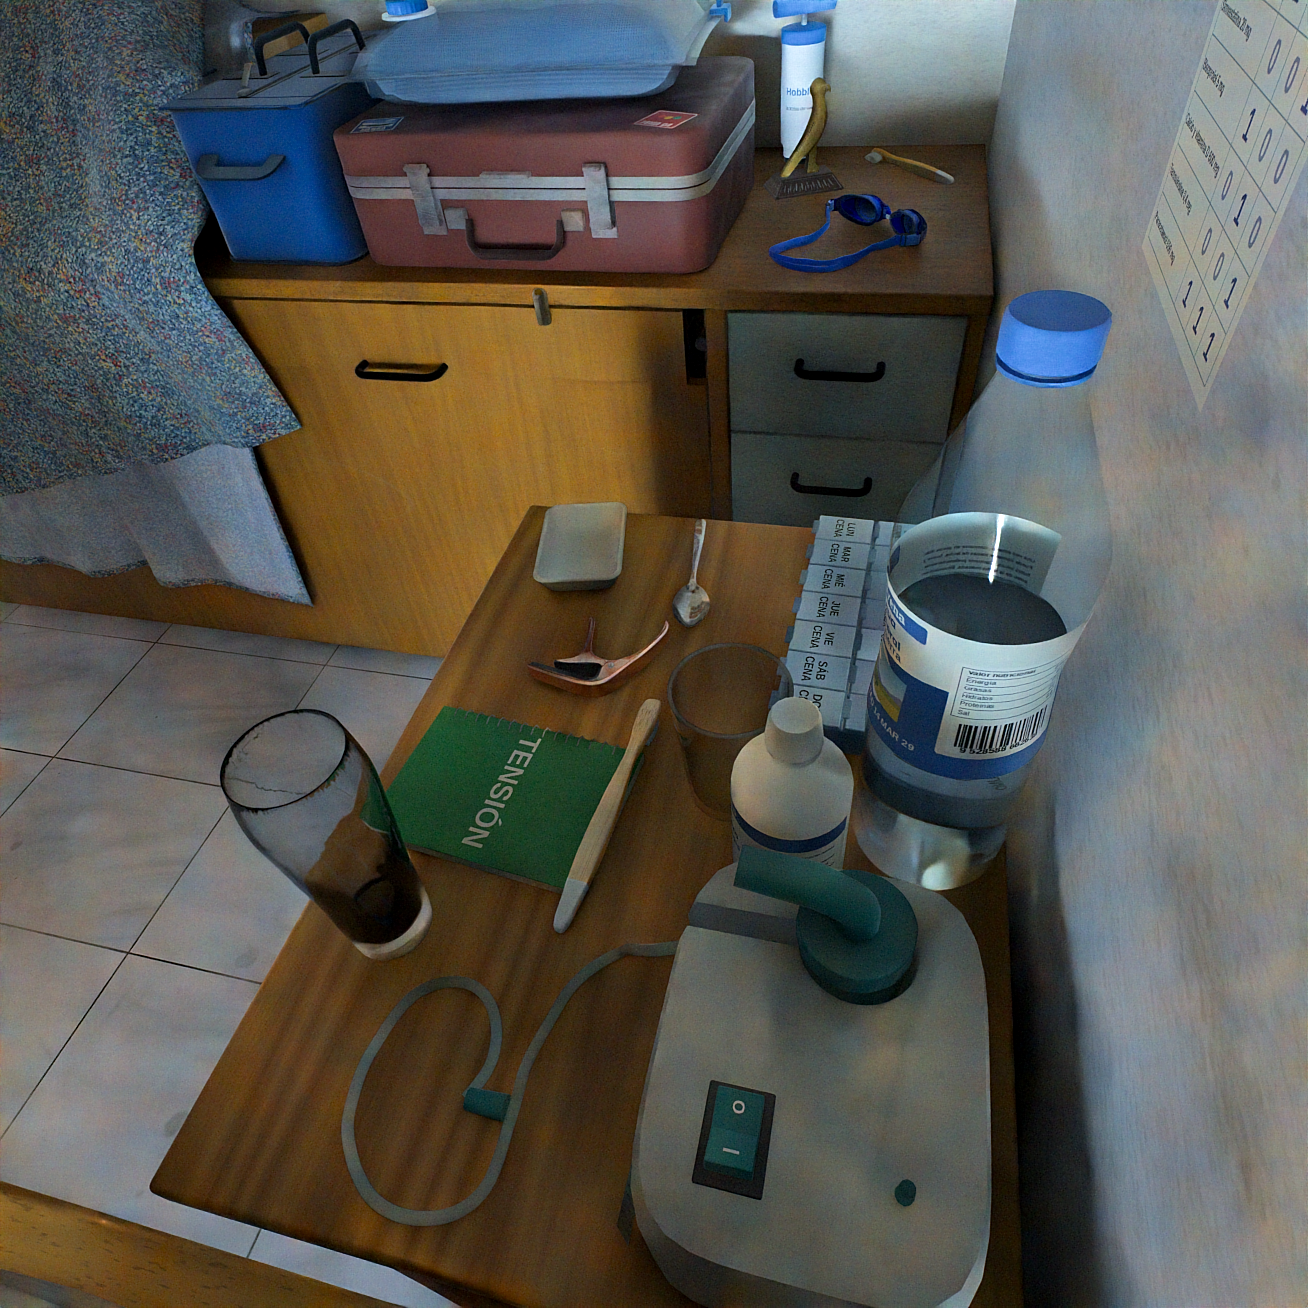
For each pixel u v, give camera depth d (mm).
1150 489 353
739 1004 354
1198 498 300
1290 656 224
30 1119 1126
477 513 1332
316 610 1610
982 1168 306
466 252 1056
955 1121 317
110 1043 1188
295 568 1493
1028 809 507
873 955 343
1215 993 243
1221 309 296
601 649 634
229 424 1259
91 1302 267
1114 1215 299
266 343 1193
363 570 1495
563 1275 370
